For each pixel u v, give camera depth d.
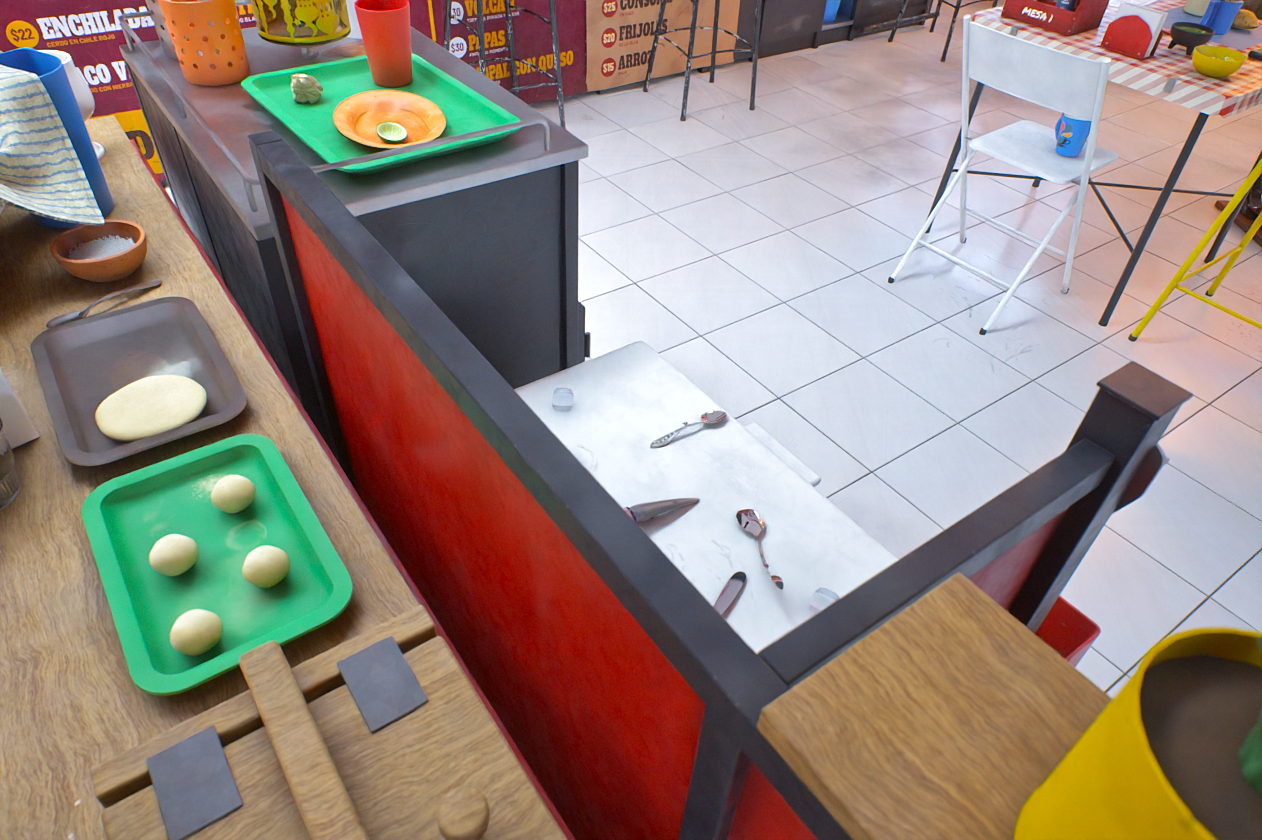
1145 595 1.846
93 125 1.391
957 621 0.440
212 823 0.491
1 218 1.155
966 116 2.531
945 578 0.489
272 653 0.547
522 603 0.713
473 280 1.234
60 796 0.582
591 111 3.749
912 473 2.099
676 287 2.693
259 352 0.961
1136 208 3.277
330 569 0.712
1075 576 1.877
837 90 4.091
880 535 1.939
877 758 0.381
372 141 1.148
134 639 0.654
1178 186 3.446
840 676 0.412
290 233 0.942
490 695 0.964
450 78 1.299
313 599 0.709
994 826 0.361
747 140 3.591
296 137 1.164
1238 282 2.886
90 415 0.867
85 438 0.836
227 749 0.523
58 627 0.681
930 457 2.147
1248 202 3.214
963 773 0.378
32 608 0.693
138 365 0.931
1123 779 0.278
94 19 2.610
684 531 1.026
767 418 2.232
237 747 0.525
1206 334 2.636
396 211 1.096
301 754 0.495
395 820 0.498
